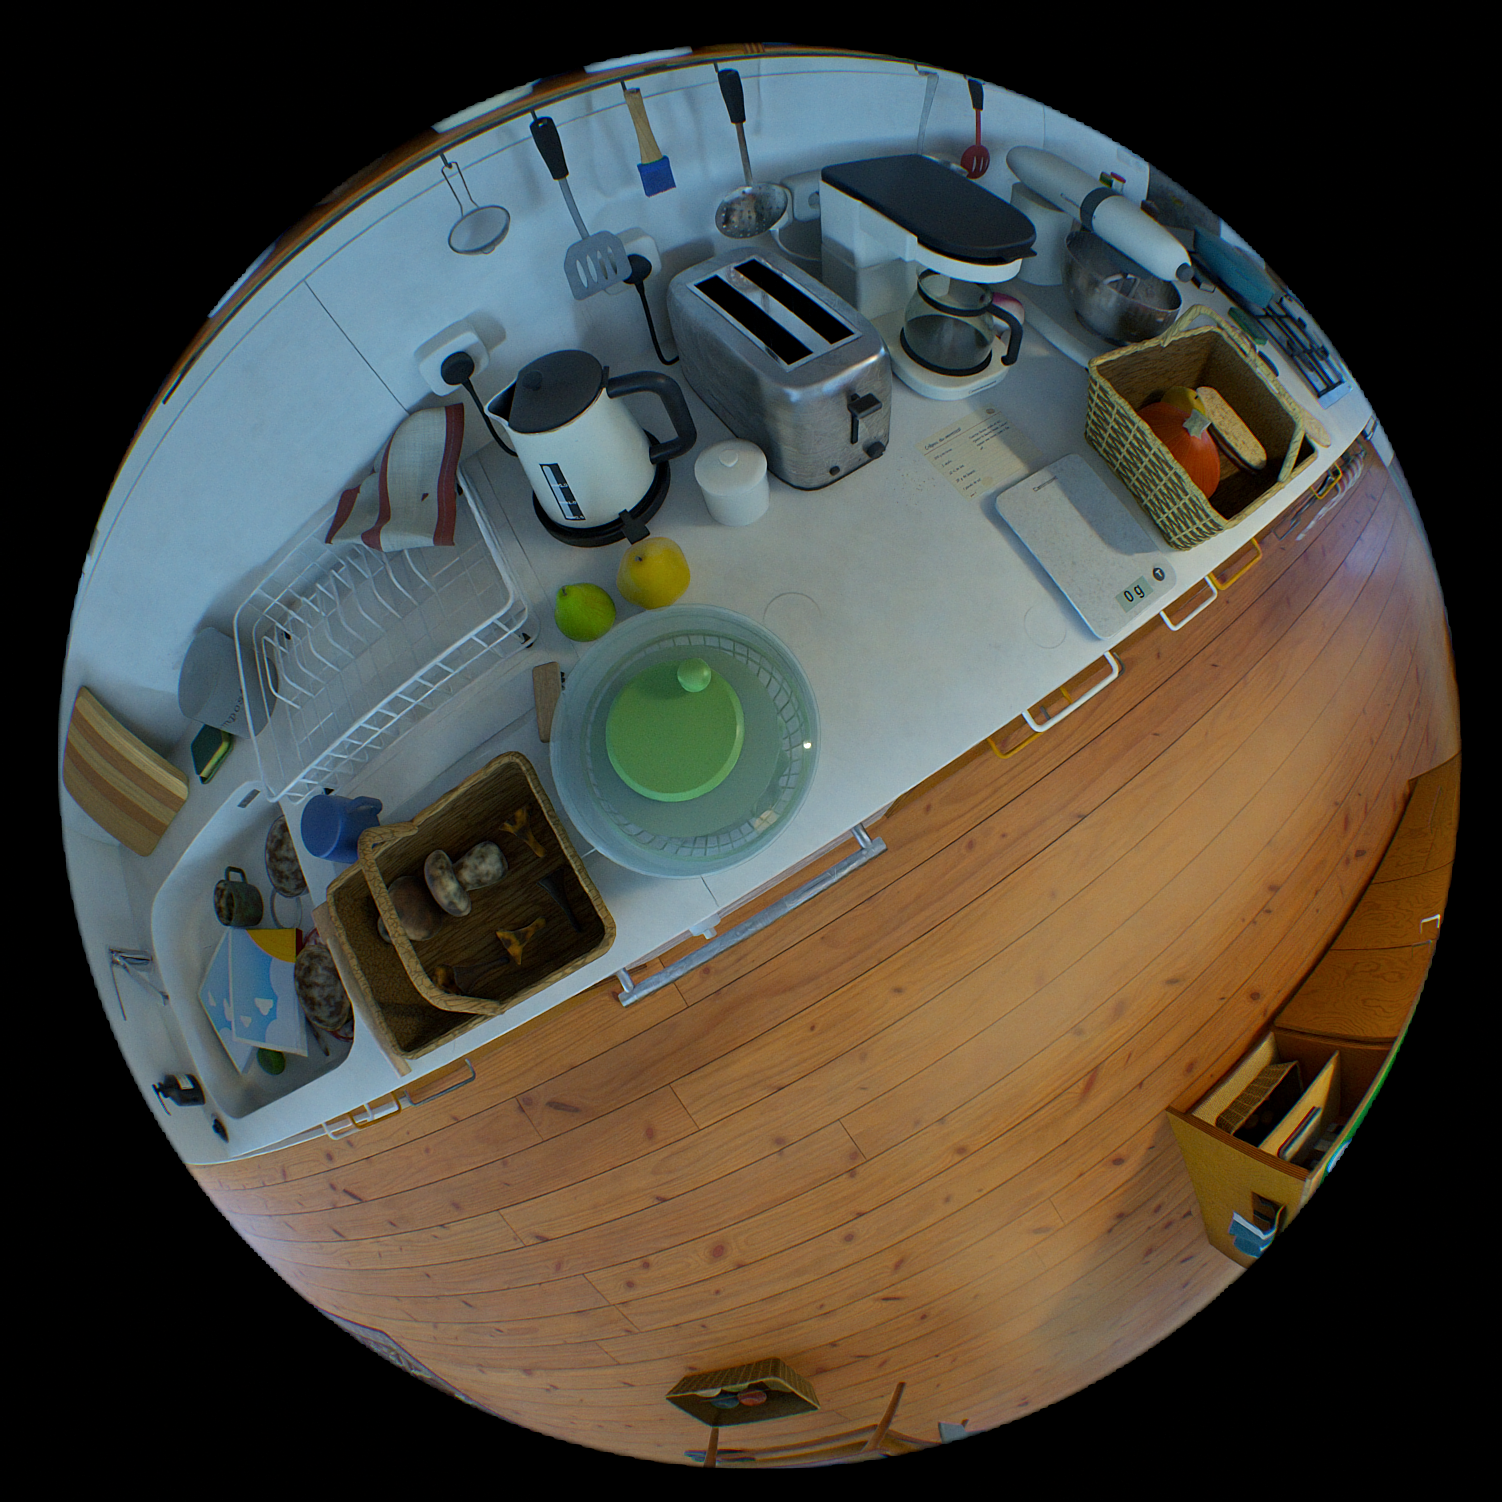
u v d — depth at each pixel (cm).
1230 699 156.3
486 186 45.2
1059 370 82.8
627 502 78.0
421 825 70.4
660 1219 145.5
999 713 74.8
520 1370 132.7
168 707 77.9
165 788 77.4
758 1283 139.5
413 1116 154.8
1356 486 163.5
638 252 65.7
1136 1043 143.3
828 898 157.6
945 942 153.4
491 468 86.8
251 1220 145.6
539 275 64.5
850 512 80.6
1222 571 136.5
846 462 77.6
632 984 91.9
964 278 59.8
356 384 61.8
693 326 68.1
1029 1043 146.8
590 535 81.0
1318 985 120.7
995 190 77.5
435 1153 152.3
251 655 78.3
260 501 65.3
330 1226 147.3
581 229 55.3
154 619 61.9
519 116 32.6
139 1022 65.6
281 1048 81.4
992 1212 138.4
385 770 80.4
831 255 73.1
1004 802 157.8
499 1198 148.8
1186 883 149.4
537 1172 149.9
